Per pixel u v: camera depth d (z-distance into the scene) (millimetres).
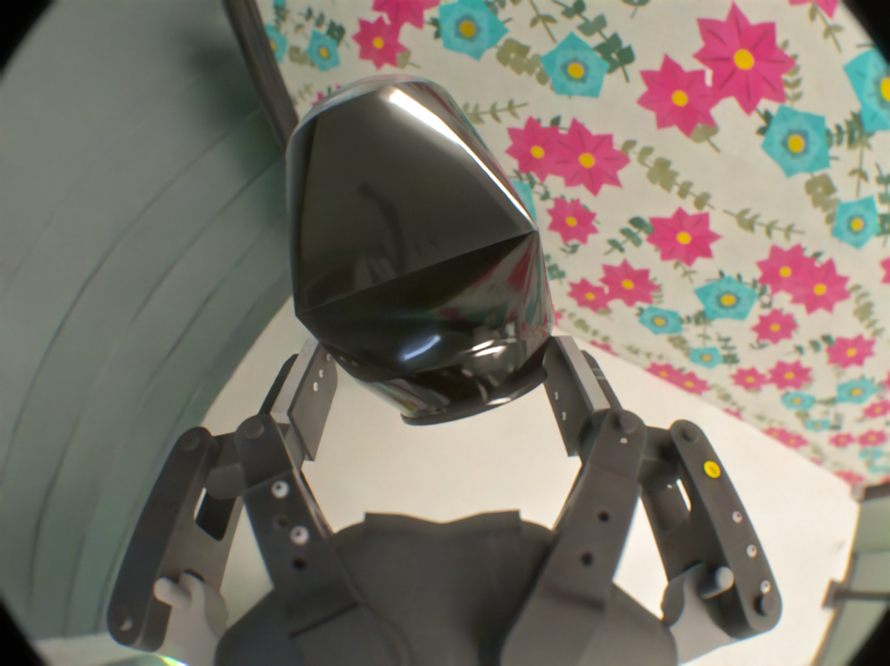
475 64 208
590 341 459
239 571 338
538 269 102
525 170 281
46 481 377
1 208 183
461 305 94
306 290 102
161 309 689
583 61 166
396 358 89
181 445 63
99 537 545
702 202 202
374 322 96
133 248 547
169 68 400
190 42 399
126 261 541
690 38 109
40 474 359
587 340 461
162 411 780
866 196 86
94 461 546
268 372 480
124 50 276
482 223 106
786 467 332
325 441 427
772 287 208
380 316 97
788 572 247
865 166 74
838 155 89
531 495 378
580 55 163
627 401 422
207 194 690
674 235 245
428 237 105
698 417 397
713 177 179
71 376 457
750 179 158
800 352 227
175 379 804
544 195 295
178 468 58
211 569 53
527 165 275
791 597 221
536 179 284
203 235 732
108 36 219
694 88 136
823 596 190
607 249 307
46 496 370
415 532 54
